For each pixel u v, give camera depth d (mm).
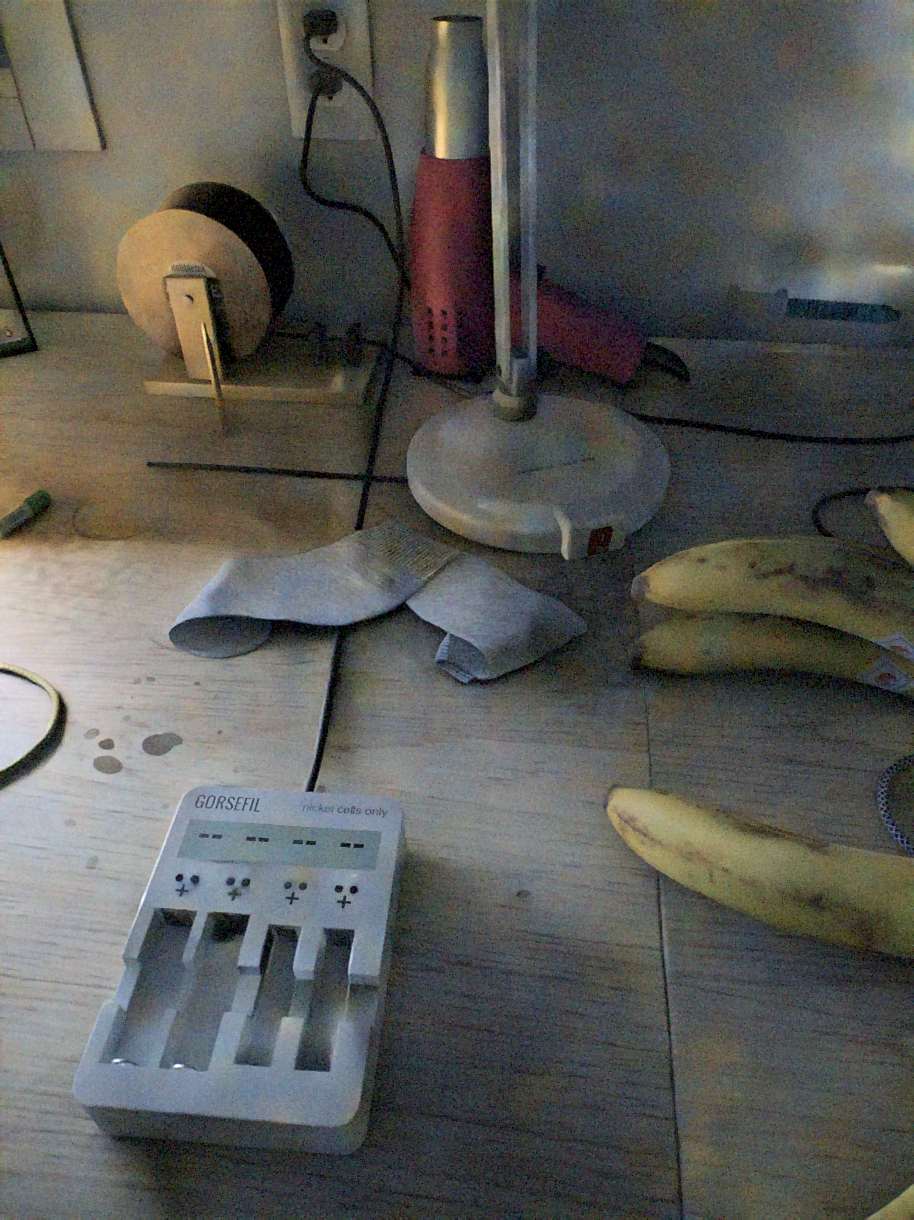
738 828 332
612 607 491
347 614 478
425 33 639
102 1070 278
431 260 640
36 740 419
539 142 680
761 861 318
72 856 371
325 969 313
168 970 313
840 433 636
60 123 703
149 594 502
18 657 463
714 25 616
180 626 471
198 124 700
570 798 392
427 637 473
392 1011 320
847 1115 293
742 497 574
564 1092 299
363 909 319
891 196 677
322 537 543
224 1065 278
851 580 394
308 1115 267
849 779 399
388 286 772
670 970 332
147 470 603
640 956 336
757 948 338
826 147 659
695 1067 305
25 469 605
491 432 584
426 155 609
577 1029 315
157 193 740
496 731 422
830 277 723
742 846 324
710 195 691
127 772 405
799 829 379
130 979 307
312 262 765
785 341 764
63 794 395
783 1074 303
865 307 628
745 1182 279
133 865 367
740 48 623
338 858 335
